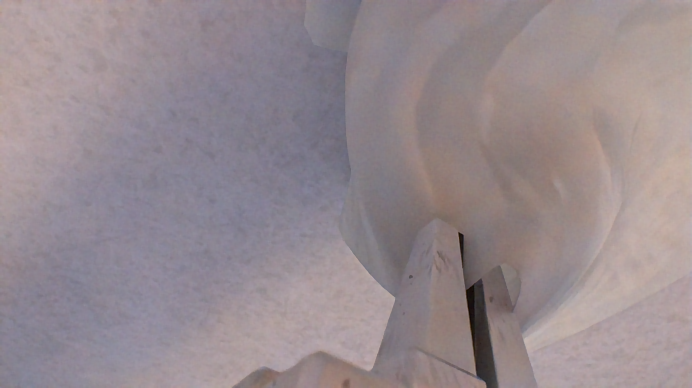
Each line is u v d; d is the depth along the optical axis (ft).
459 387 0.269
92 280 0.965
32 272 0.966
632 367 1.012
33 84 0.690
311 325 1.004
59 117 0.723
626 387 1.062
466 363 0.294
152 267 0.925
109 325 1.061
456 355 0.294
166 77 0.667
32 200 0.837
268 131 0.709
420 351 0.269
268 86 0.663
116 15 0.616
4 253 0.936
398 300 0.352
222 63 0.647
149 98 0.690
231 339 1.058
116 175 0.786
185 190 0.795
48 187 0.815
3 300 1.039
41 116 0.724
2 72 0.680
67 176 0.796
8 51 0.659
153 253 0.899
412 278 0.353
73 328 1.082
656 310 0.892
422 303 0.319
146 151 0.750
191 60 0.648
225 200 0.802
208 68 0.653
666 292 0.860
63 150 0.762
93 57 0.656
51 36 0.640
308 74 0.647
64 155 0.768
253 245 0.865
